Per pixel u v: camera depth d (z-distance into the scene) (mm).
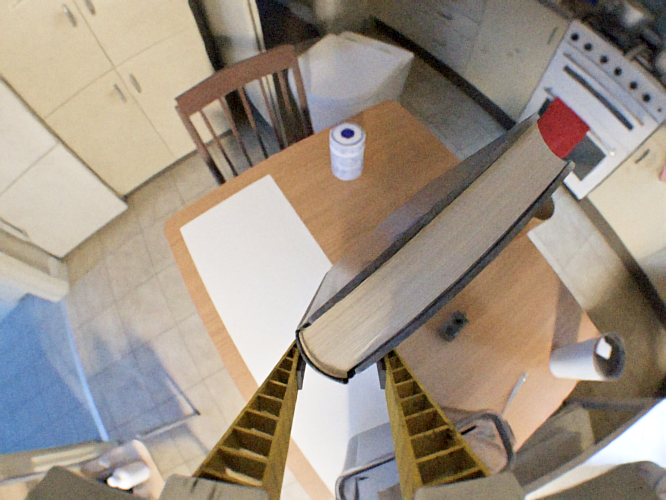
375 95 1236
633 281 1315
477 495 53
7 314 1357
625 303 1270
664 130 802
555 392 518
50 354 1267
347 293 135
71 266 1486
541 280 622
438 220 130
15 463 529
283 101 1895
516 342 572
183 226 709
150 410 1178
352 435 519
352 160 673
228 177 1668
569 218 1496
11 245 1075
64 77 856
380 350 128
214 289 644
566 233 1460
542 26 1070
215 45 1611
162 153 1515
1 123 741
